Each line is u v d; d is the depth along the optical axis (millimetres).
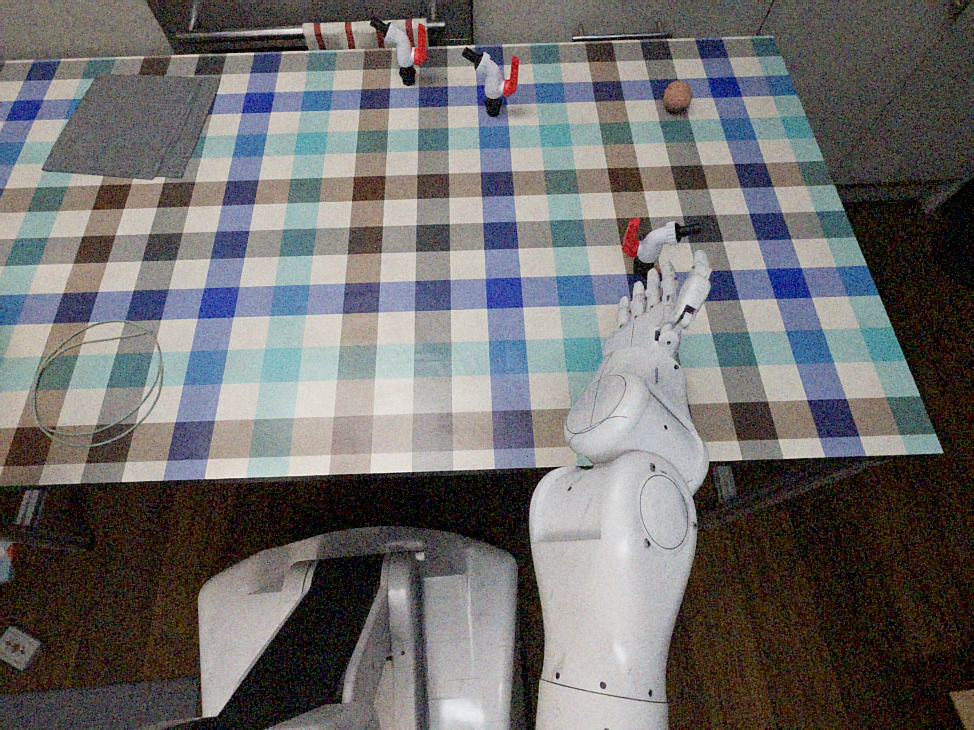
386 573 831
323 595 774
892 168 1493
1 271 754
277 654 612
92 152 842
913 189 1671
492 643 858
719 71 909
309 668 575
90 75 924
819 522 1295
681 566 346
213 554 1281
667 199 794
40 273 751
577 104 880
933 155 1456
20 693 1159
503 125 862
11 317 722
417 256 756
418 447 639
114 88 903
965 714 924
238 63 932
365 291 733
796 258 747
